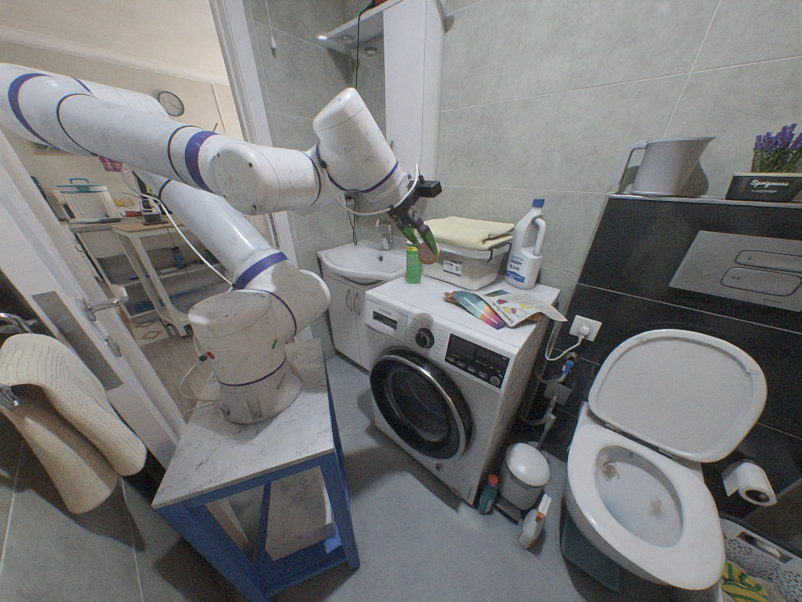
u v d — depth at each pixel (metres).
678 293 0.762
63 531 0.348
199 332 0.496
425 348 0.865
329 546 0.849
